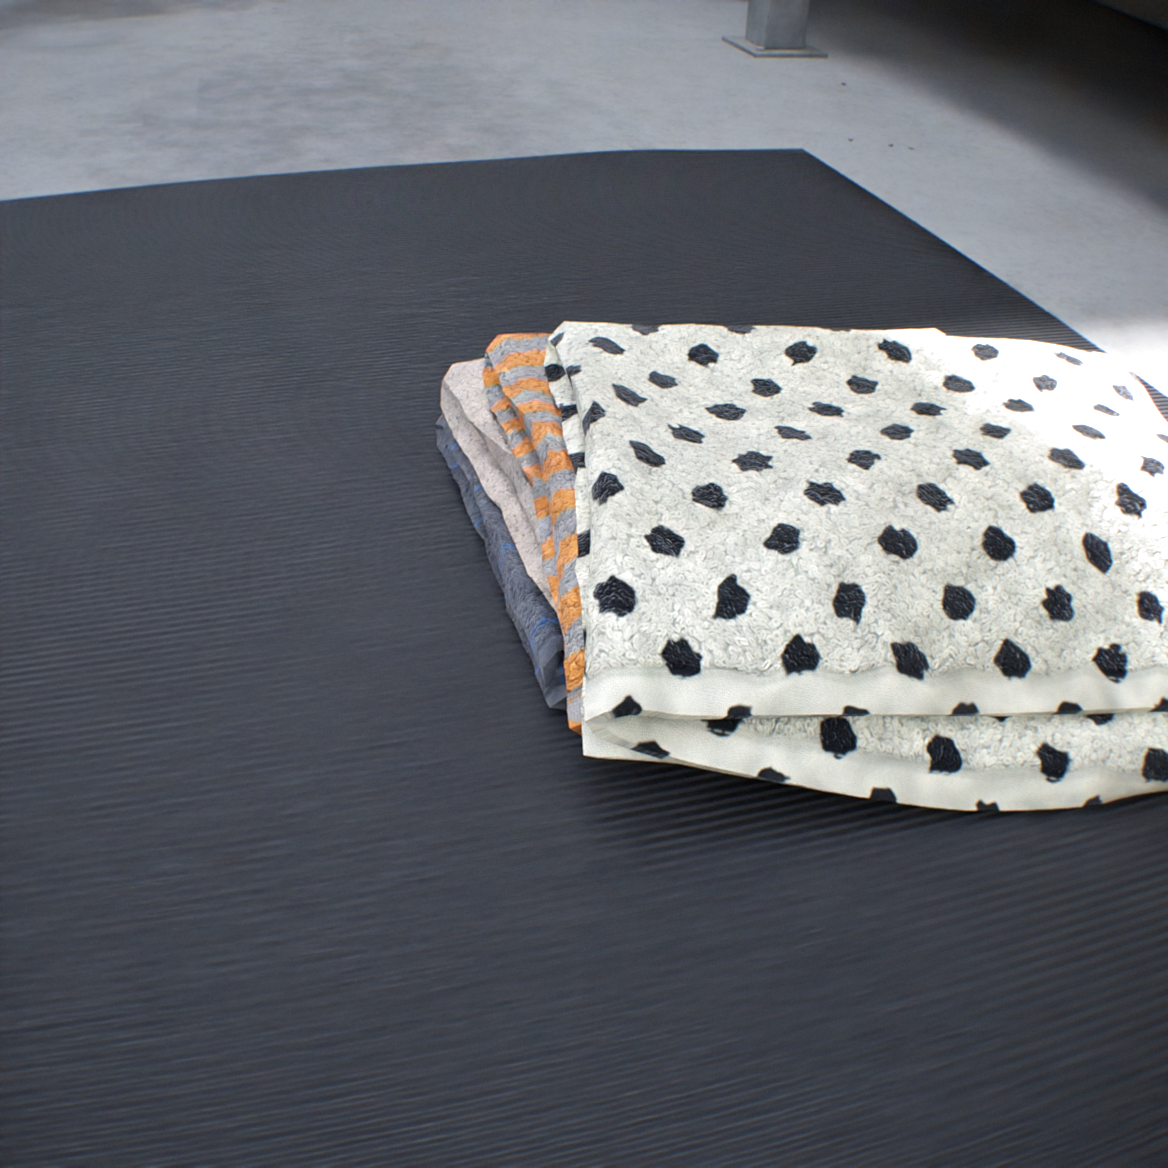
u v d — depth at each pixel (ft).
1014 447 1.311
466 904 1.083
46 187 2.579
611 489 1.175
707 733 1.124
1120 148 3.228
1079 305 2.279
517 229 2.396
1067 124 3.385
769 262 2.319
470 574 1.471
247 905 1.068
